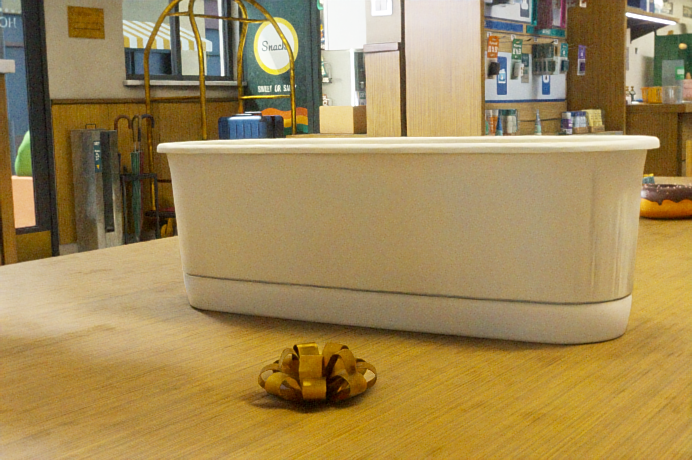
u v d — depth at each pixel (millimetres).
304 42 7255
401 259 675
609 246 627
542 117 4473
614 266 632
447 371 581
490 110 3650
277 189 715
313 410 512
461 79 3380
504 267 641
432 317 673
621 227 630
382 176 670
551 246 625
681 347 622
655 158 4542
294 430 481
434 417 495
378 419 495
